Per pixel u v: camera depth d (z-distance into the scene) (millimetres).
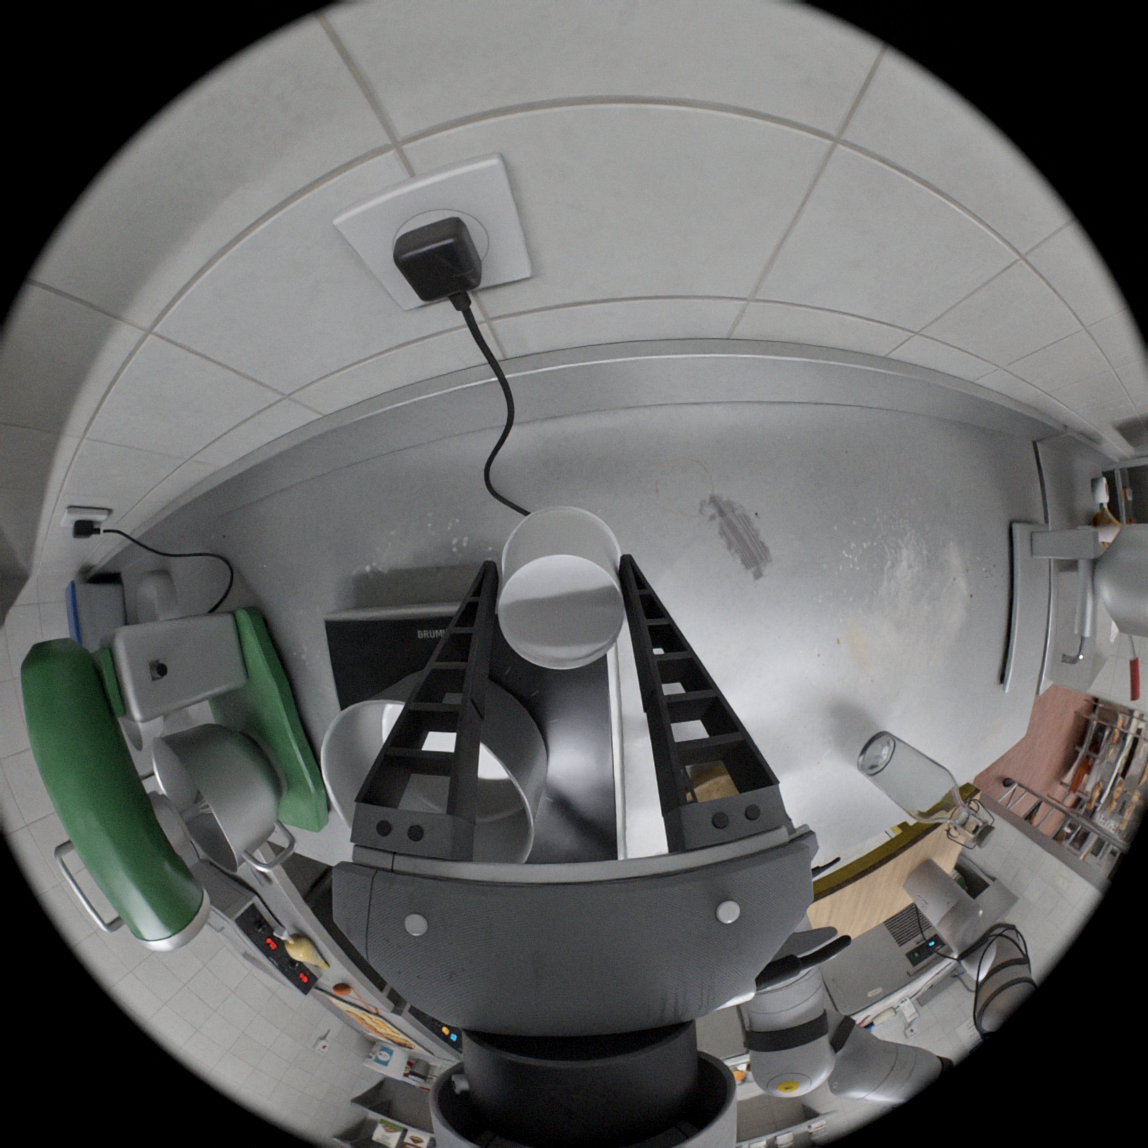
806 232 112
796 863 57
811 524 338
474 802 93
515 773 215
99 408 88
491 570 149
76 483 126
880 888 335
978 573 309
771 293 178
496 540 368
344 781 240
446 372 267
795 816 353
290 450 287
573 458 357
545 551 138
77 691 101
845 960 742
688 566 352
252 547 401
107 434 117
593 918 54
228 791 248
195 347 116
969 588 313
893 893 332
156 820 151
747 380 285
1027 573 271
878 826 341
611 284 182
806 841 186
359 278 135
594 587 142
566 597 144
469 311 162
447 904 55
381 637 314
